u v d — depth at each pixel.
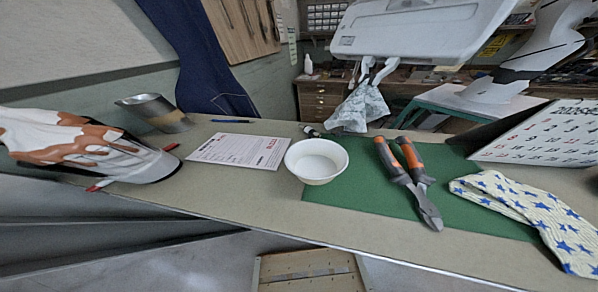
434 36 0.143
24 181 0.185
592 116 0.148
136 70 0.284
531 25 0.810
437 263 0.127
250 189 0.192
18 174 0.194
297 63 1.275
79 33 0.216
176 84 0.347
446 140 0.262
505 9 0.111
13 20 0.172
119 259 0.745
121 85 0.269
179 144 0.277
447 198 0.173
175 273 0.695
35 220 0.183
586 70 0.840
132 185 0.203
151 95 0.278
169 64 0.336
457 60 0.144
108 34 0.242
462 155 0.229
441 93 0.598
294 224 0.156
